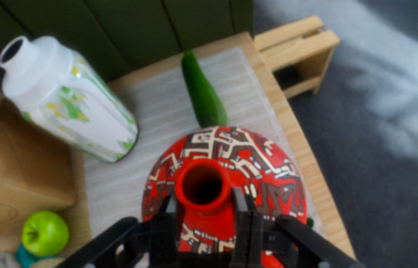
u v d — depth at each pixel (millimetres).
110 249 100
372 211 967
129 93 479
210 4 412
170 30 442
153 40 451
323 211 323
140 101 465
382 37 1341
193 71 420
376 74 1243
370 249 902
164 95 459
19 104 236
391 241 890
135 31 419
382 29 1368
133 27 409
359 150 1097
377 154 1067
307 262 95
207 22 449
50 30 350
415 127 1069
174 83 466
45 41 242
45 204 358
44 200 339
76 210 399
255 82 432
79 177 425
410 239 868
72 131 292
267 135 387
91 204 396
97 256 92
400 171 1004
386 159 1045
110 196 396
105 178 412
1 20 294
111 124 343
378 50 1306
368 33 1374
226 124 373
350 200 1013
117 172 412
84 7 339
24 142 327
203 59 478
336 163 1098
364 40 1356
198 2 401
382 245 894
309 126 1204
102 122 323
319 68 1094
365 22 1416
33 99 232
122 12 374
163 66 493
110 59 458
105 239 105
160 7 389
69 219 394
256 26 1558
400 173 1000
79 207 400
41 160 354
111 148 372
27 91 220
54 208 386
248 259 84
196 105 382
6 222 367
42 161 356
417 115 1091
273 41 944
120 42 429
